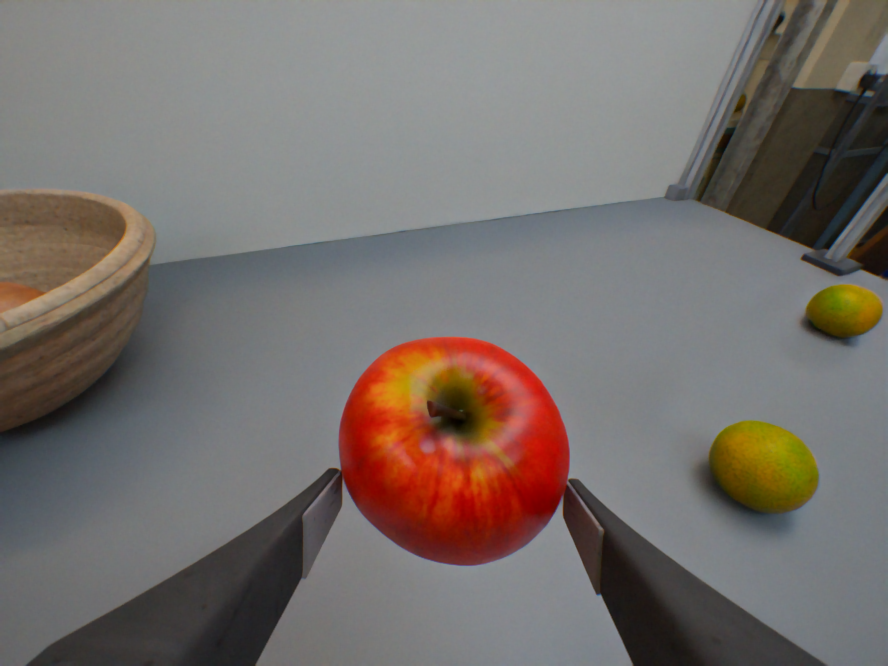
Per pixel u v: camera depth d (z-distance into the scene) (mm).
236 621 64
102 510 274
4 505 273
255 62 446
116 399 350
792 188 1825
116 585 240
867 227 597
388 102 527
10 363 237
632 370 418
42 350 248
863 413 388
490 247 626
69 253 387
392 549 265
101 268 270
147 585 241
